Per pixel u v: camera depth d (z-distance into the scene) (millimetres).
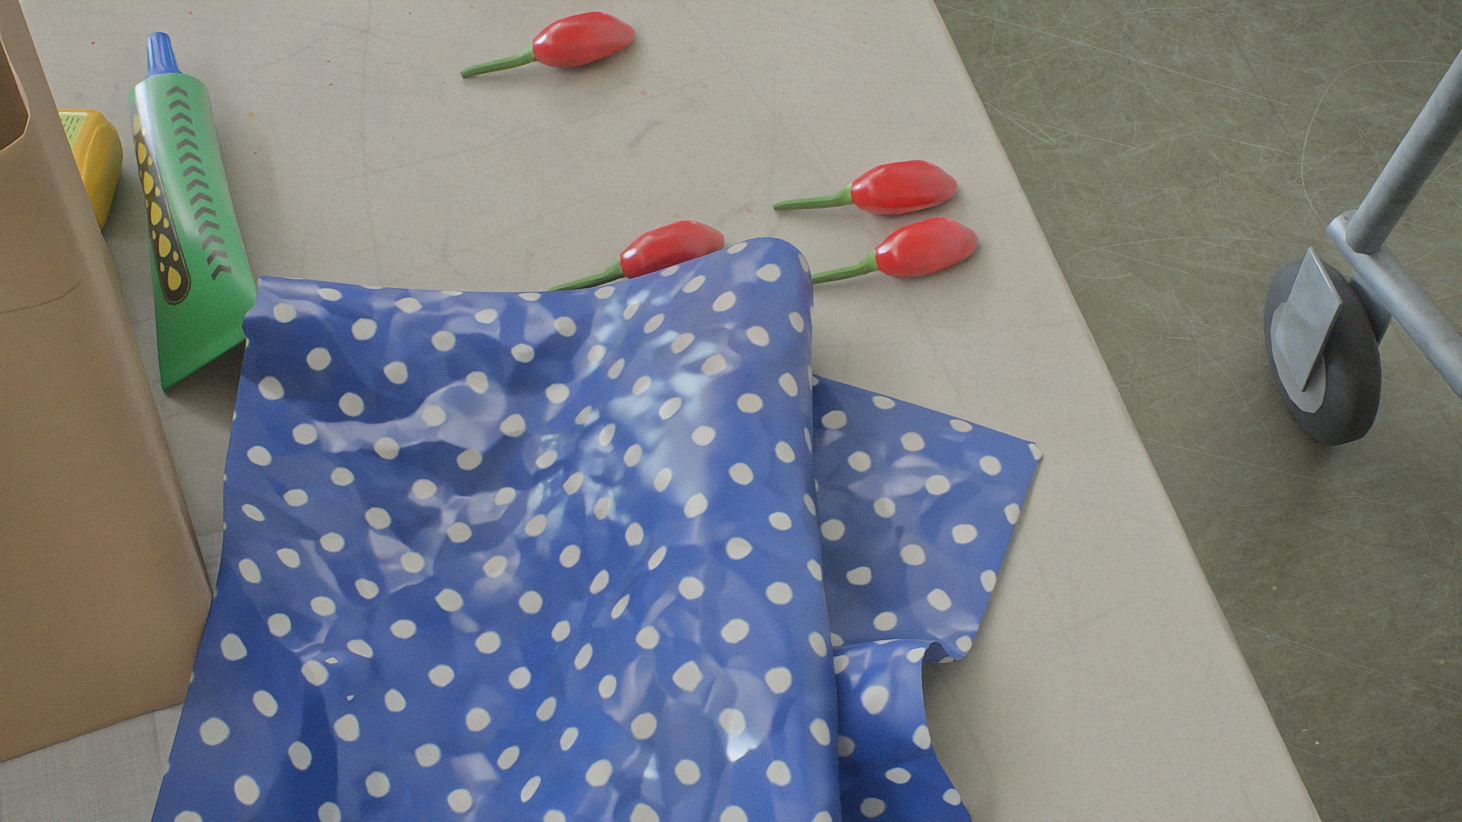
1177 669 630
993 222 708
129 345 633
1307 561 1329
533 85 733
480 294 684
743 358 630
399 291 681
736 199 711
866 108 730
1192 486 1354
